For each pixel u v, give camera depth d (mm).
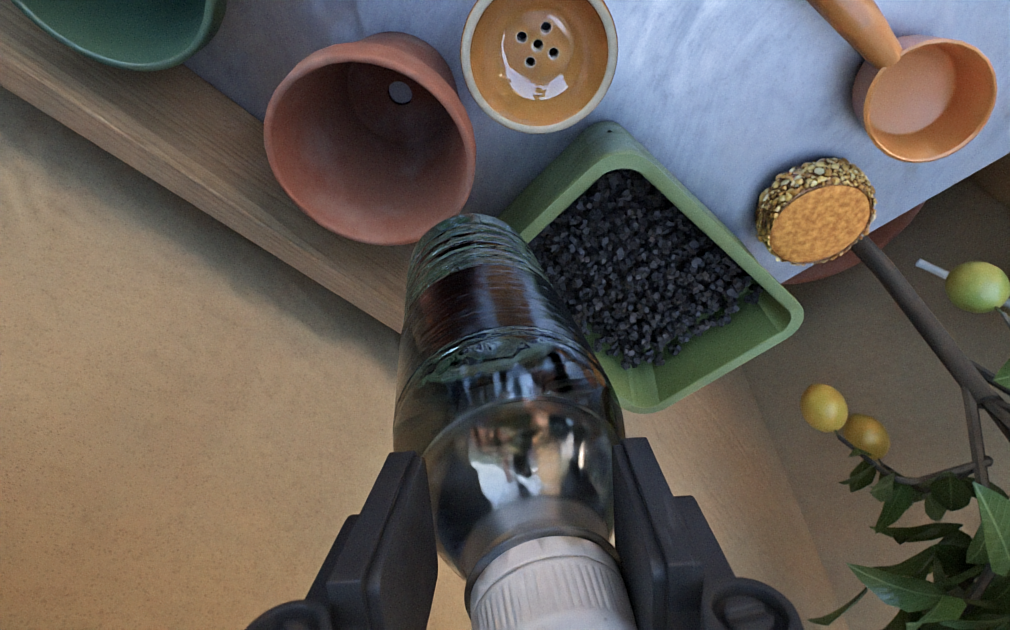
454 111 267
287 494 323
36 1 249
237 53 343
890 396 1052
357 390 404
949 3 325
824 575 959
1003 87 358
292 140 298
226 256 382
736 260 349
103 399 278
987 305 536
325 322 416
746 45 340
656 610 79
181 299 339
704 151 389
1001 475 869
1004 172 974
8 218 291
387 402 419
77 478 253
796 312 380
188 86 338
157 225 355
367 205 335
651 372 470
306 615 77
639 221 374
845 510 1002
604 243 382
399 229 325
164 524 269
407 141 378
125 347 300
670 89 359
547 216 326
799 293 1327
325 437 362
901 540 596
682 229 371
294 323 394
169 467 284
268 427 336
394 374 441
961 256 1097
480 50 279
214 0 243
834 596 939
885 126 367
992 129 378
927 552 628
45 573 228
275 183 349
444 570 376
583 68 290
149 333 313
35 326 273
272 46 340
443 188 329
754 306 420
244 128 355
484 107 286
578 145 361
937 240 1150
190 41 260
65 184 324
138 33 276
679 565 76
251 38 337
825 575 963
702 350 440
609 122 365
